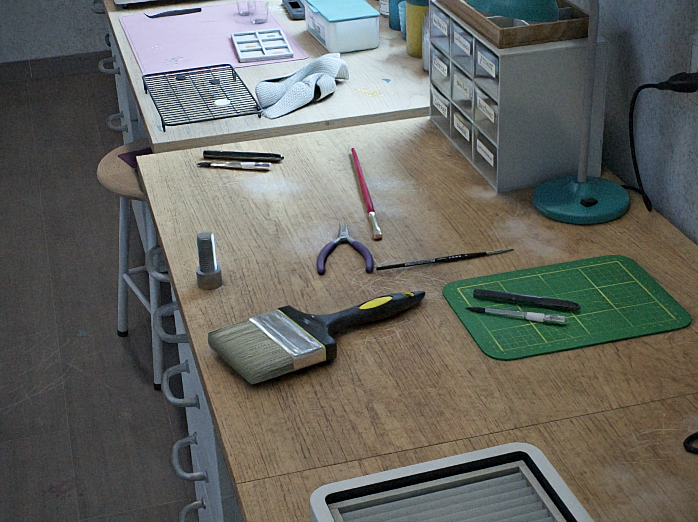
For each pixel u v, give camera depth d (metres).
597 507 1.072
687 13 1.487
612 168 1.756
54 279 3.078
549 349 1.294
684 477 1.104
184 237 1.564
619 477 1.107
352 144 1.812
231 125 1.897
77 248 3.224
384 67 2.107
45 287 3.043
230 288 1.442
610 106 1.731
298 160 1.768
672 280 1.420
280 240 1.547
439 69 1.806
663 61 1.563
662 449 1.141
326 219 1.594
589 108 1.539
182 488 2.326
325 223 1.584
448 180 1.687
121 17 2.420
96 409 2.568
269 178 1.716
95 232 3.304
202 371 1.287
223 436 1.185
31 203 3.482
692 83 1.433
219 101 1.922
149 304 2.607
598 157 1.664
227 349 1.275
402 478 1.002
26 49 4.369
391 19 2.282
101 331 2.846
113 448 2.446
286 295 1.422
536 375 1.257
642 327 1.326
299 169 1.739
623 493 1.087
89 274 3.095
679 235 1.518
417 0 2.093
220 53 2.201
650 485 1.096
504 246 1.510
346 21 2.155
